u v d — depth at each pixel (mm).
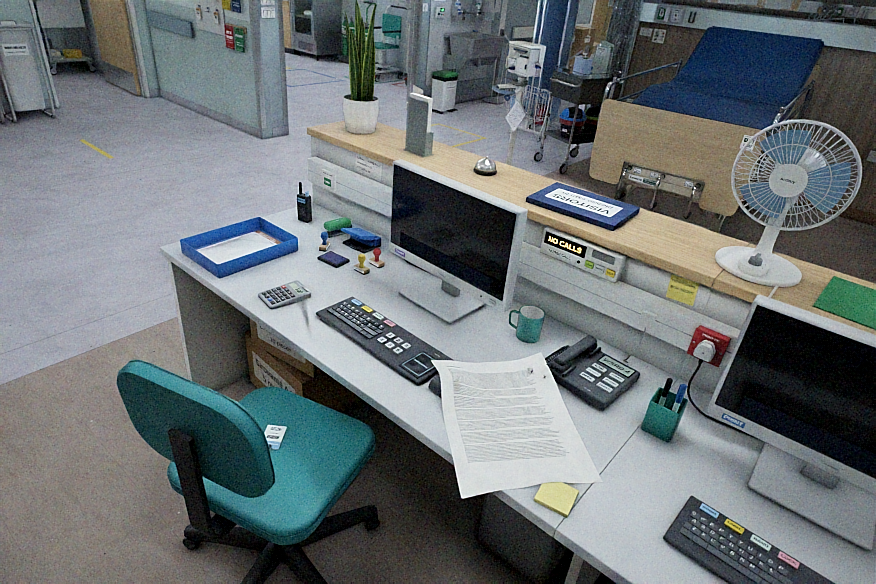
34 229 3675
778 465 1350
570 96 5249
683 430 1451
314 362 1600
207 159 5078
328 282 1949
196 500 1311
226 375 2517
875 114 4696
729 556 1123
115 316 2926
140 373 1190
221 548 1865
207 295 2278
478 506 2086
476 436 1374
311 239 2223
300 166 5115
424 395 1488
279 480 1497
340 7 9736
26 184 4282
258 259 2004
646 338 1668
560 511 1194
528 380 1565
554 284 1765
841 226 4874
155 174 4666
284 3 9776
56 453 2146
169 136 5558
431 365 1568
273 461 1550
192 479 1271
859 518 1234
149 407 1249
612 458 1349
